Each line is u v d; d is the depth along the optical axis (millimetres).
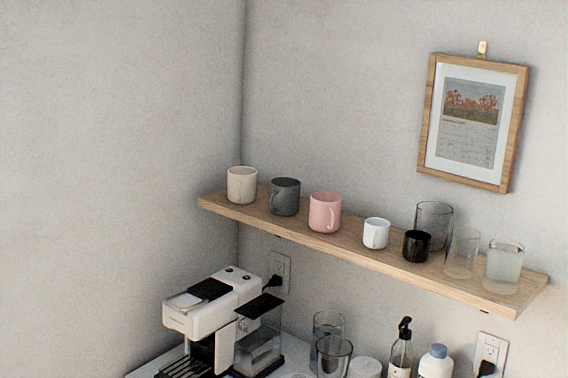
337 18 1576
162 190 1659
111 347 1653
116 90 1467
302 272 1837
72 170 1427
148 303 1721
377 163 1605
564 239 1373
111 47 1428
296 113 1718
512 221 1432
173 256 1752
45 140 1356
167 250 1728
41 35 1290
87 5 1355
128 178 1559
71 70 1363
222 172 1826
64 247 1461
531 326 1463
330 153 1682
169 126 1623
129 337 1696
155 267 1708
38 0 1267
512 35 1339
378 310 1709
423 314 1628
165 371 1646
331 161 1687
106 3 1390
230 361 1712
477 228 1486
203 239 1833
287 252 1853
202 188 1777
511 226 1436
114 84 1459
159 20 1515
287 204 1618
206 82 1688
